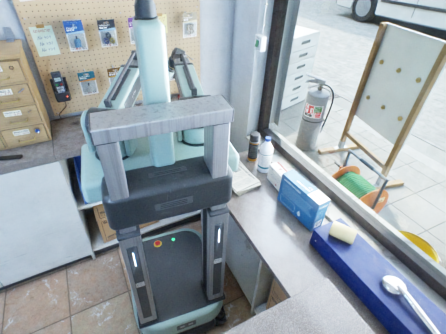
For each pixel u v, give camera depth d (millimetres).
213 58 2018
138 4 808
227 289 1881
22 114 1448
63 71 1636
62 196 1630
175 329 1499
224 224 1210
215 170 1039
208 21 1862
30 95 1419
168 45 1810
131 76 1200
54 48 1557
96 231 2104
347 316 863
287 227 1520
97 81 1743
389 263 1254
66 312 1762
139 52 841
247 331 825
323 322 849
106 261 2027
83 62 1654
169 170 1067
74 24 1491
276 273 1315
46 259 1827
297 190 1496
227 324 1717
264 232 1492
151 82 891
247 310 1781
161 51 848
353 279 1233
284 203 1629
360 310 1198
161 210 1057
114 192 946
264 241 1449
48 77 1620
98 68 1706
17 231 1629
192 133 1183
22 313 1761
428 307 1117
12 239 1643
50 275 1945
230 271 1980
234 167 1195
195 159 1123
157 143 1024
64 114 1787
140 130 844
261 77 1930
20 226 1620
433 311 1106
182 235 1885
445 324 1074
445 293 1212
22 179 1477
